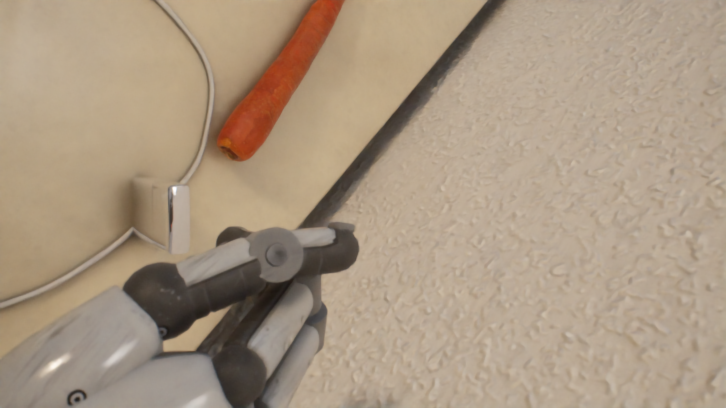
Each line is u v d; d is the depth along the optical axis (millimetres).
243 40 374
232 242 144
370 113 452
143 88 335
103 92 321
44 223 308
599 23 456
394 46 461
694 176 301
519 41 502
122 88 327
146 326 126
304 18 390
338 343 350
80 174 318
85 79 314
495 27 546
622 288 276
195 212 364
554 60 451
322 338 179
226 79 369
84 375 117
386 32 454
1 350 301
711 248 267
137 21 329
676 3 421
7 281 300
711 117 324
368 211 435
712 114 325
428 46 487
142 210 323
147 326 127
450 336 309
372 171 474
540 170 367
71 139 313
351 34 431
